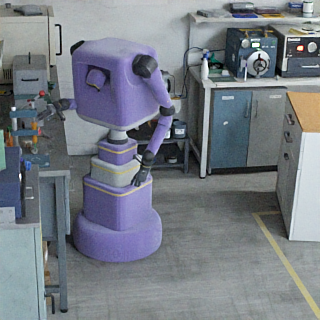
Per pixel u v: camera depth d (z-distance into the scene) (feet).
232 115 16.845
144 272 13.225
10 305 9.202
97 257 13.564
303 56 16.655
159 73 12.245
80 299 12.338
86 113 12.943
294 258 13.817
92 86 12.421
